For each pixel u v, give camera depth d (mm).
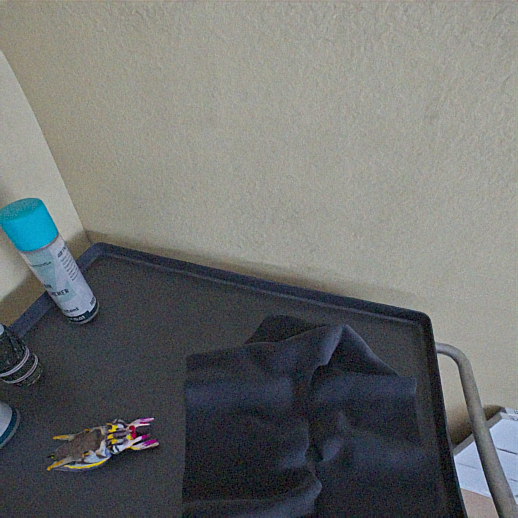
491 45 270
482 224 401
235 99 385
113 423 321
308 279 580
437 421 365
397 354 459
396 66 307
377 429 363
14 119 457
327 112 365
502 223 390
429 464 317
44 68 421
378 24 285
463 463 858
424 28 276
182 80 384
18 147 474
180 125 433
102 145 496
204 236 579
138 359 441
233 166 458
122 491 304
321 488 301
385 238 468
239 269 616
